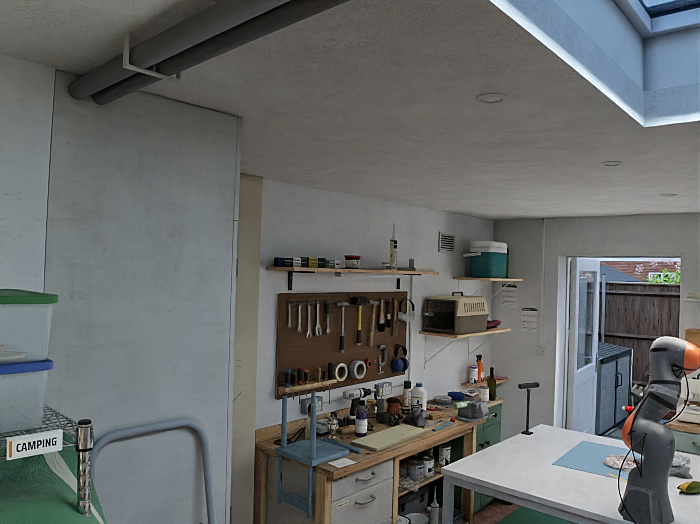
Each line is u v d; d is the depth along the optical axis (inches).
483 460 126.09
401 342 158.05
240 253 114.56
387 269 142.66
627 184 113.96
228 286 70.59
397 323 154.40
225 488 70.18
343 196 141.23
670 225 161.52
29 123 52.71
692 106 66.32
